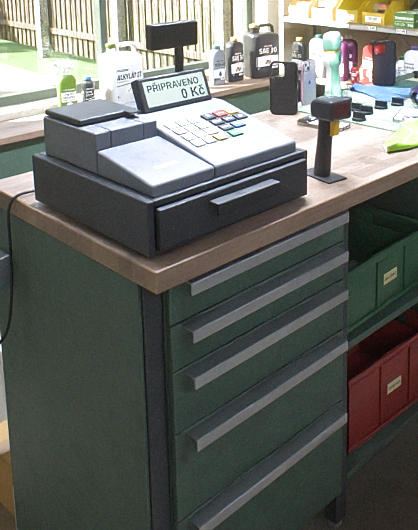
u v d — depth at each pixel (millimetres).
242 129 1500
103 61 3322
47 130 1461
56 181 1420
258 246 1368
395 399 1976
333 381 1663
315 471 1651
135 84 1512
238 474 1454
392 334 2198
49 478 1600
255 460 1488
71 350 1443
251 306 1374
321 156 1634
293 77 2194
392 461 2018
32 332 1561
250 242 1350
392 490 1912
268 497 1534
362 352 2282
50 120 1446
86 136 1356
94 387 1396
